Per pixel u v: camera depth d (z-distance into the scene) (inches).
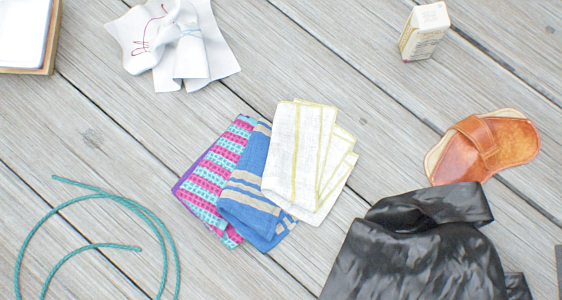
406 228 26.46
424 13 25.09
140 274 26.24
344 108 28.21
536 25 29.29
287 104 27.84
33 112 28.26
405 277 24.78
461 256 24.61
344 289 25.66
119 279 26.18
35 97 28.46
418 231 25.23
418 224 26.46
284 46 29.08
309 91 28.45
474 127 26.79
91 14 29.59
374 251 24.81
